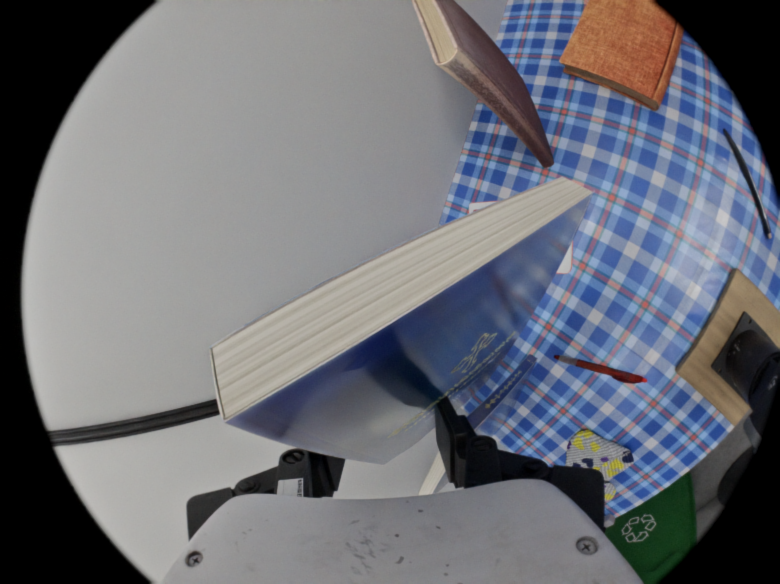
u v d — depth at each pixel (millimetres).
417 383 68
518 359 344
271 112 169
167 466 170
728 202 94
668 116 124
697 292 146
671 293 174
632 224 201
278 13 104
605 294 240
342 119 218
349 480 268
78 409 97
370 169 279
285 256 266
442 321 50
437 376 78
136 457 148
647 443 187
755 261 73
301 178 230
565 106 222
